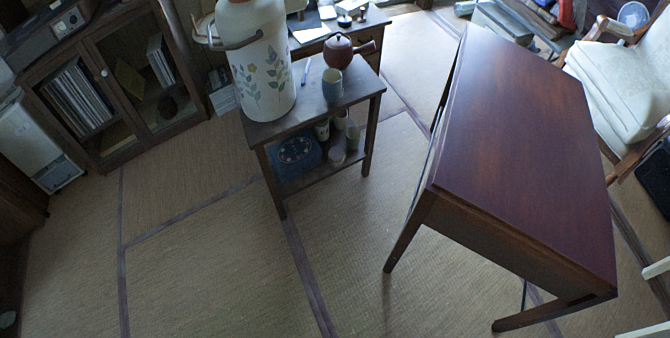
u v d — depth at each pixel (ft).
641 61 2.479
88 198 3.726
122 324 2.740
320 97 2.528
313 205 3.650
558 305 1.704
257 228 3.481
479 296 2.954
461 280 3.073
